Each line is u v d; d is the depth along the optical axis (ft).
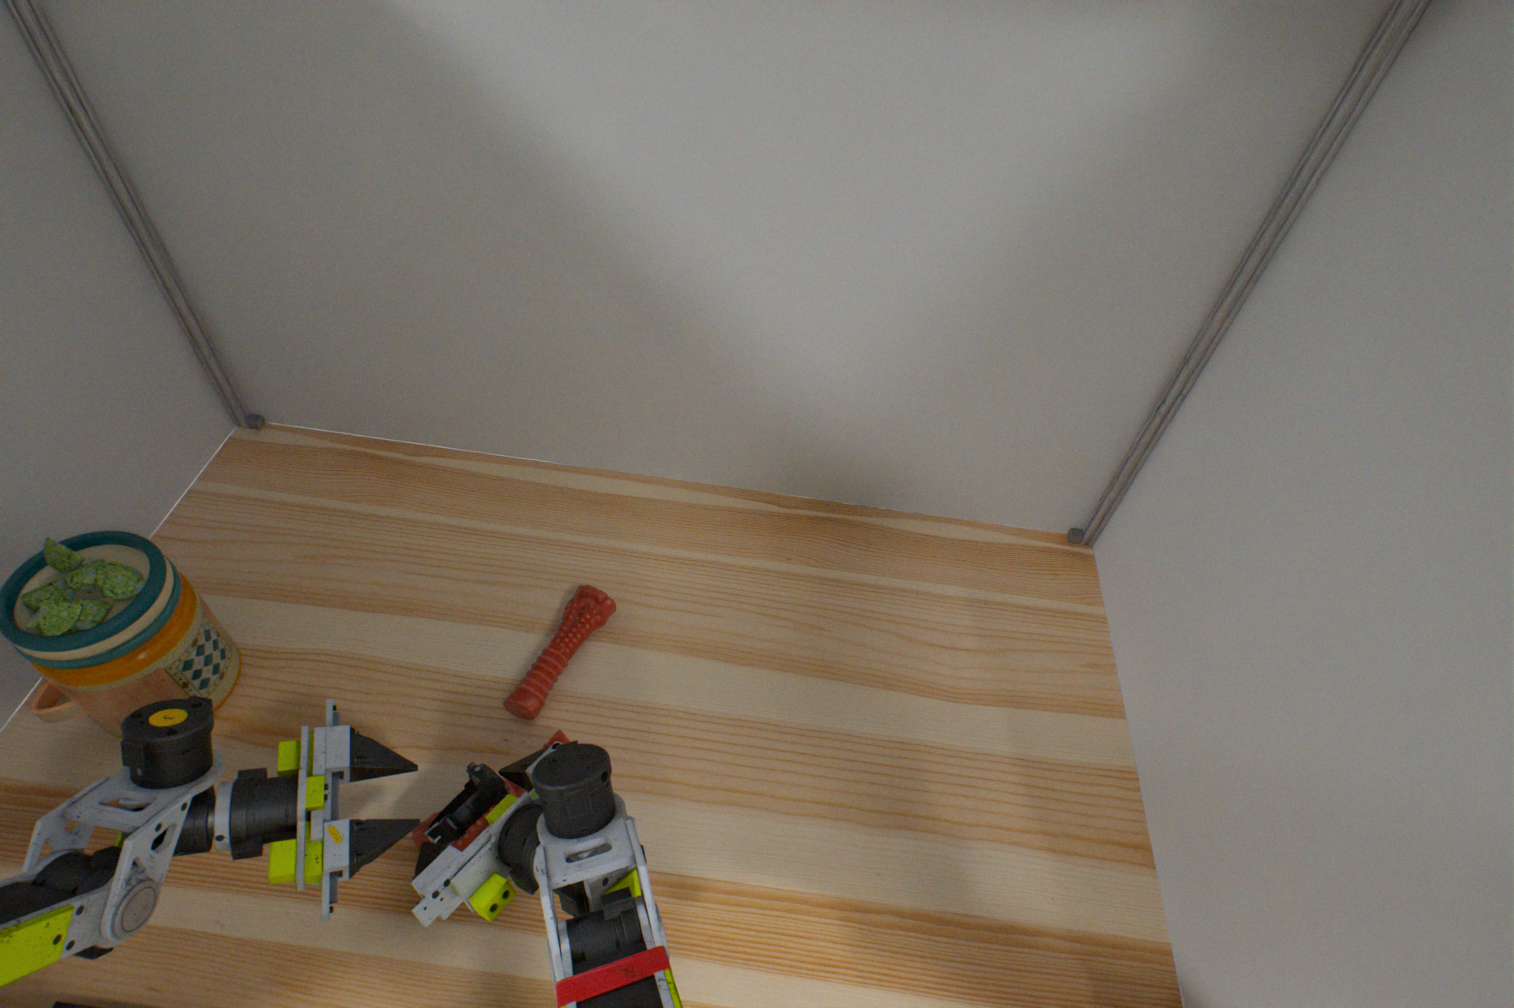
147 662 2.876
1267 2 2.446
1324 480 2.516
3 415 2.976
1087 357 3.443
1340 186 2.636
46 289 3.079
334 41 2.819
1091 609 3.963
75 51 2.943
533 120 2.948
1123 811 3.314
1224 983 2.658
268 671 3.391
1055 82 2.670
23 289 2.988
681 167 3.018
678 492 4.225
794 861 3.077
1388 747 2.124
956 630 3.817
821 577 3.950
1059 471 3.943
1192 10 2.481
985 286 3.247
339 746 2.560
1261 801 2.601
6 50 2.811
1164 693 3.296
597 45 2.736
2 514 3.024
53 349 3.142
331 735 2.572
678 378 3.767
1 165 2.847
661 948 1.833
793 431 3.935
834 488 4.198
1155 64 2.600
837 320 3.439
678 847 3.074
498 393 3.958
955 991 2.839
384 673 3.430
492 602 3.700
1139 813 3.314
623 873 2.209
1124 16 2.512
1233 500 2.996
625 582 3.833
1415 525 2.138
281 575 3.697
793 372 3.669
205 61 2.919
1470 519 1.973
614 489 4.200
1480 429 1.980
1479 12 2.164
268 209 3.339
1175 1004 2.871
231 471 4.060
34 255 3.013
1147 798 3.315
